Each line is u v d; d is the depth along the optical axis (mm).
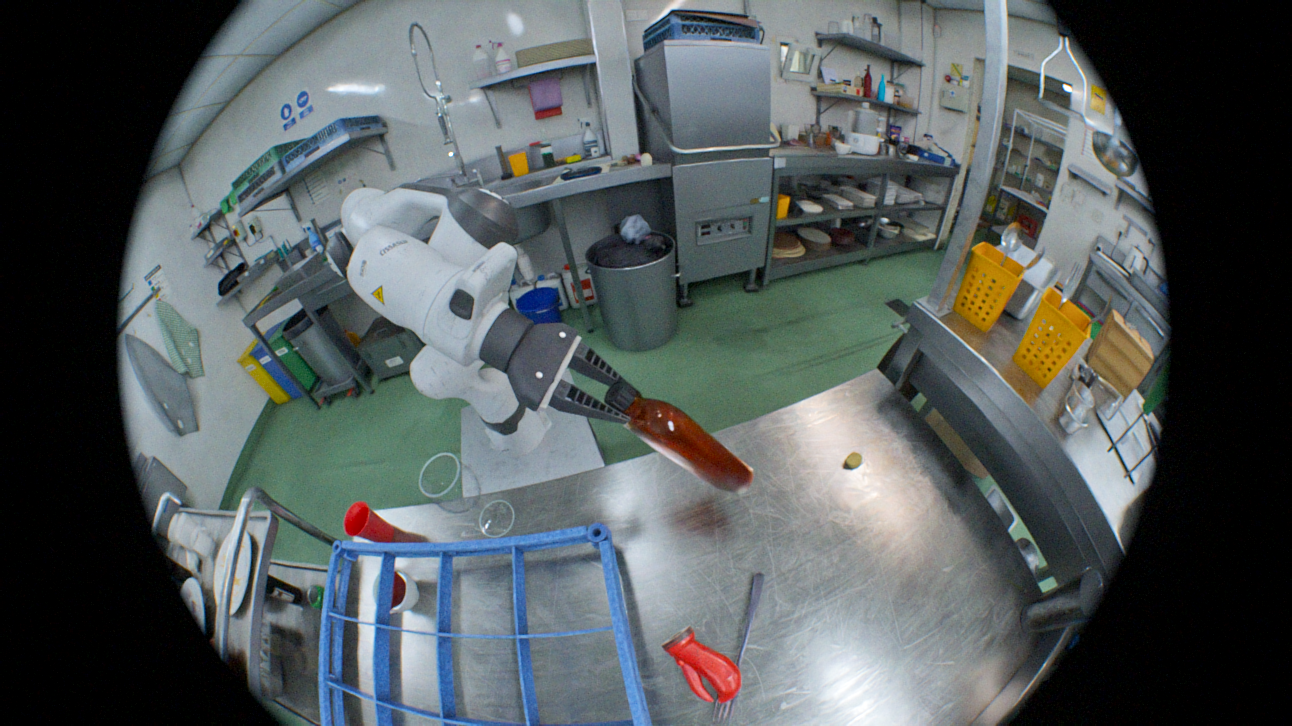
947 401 491
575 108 1704
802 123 2077
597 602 353
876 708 165
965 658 157
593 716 228
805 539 382
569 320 2118
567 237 1554
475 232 312
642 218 1674
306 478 1224
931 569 286
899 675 190
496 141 1694
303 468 1278
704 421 1394
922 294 1909
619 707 238
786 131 2008
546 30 1329
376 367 1749
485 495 491
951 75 1428
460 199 300
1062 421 215
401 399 1701
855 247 2218
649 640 308
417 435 1474
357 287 233
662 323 1717
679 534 421
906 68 1709
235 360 1359
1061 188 901
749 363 1629
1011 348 352
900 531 348
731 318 1934
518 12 1203
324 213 1505
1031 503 267
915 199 2097
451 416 1564
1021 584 186
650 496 473
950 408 484
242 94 618
